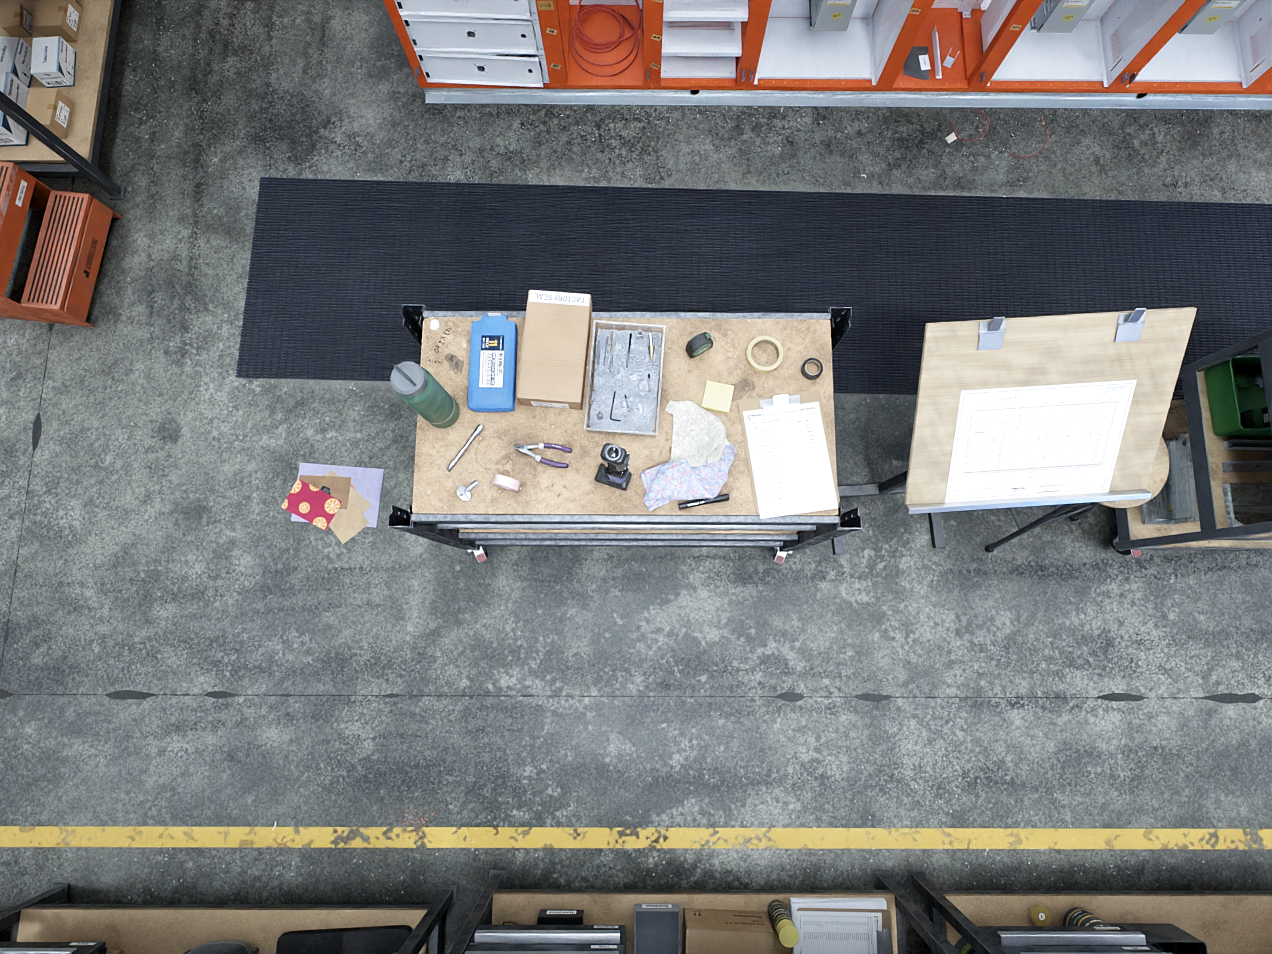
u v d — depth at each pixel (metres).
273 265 3.010
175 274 3.012
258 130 3.125
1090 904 2.442
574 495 1.906
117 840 2.643
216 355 2.954
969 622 2.793
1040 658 2.772
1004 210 3.072
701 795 2.682
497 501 1.902
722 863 2.643
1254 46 3.028
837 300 3.001
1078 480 1.798
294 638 2.767
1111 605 2.808
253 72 3.171
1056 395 1.696
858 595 2.808
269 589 2.798
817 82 3.067
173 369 2.943
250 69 3.174
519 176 3.096
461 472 1.915
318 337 2.959
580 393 1.877
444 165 3.102
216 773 2.684
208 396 2.925
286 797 2.671
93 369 2.941
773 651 2.770
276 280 3.001
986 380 1.674
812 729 2.723
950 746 2.716
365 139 3.121
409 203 3.061
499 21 2.724
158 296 2.995
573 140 3.126
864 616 2.795
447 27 2.768
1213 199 3.098
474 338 1.927
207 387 2.931
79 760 2.689
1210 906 2.443
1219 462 2.291
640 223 3.052
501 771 2.691
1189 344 2.988
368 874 2.629
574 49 3.106
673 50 2.881
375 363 2.944
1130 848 2.660
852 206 3.071
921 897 2.628
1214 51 3.096
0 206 2.670
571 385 1.880
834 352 2.973
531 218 3.056
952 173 3.111
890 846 2.656
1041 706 2.743
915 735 2.722
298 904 2.476
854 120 3.150
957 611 2.800
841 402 2.937
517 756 2.701
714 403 1.938
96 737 2.703
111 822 2.653
